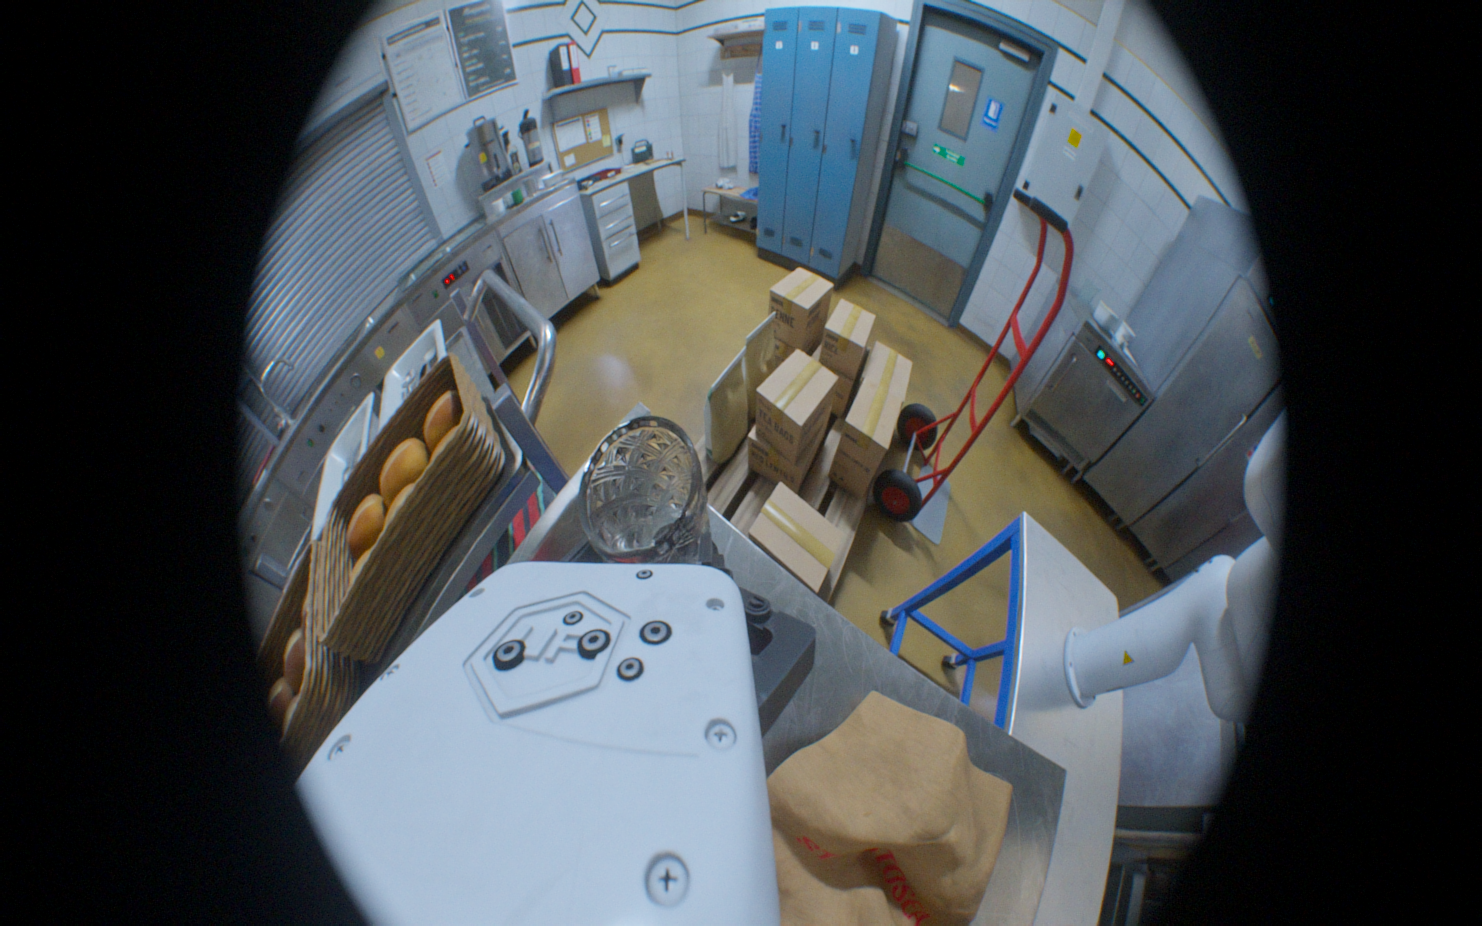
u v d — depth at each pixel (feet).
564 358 5.814
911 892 0.392
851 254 7.588
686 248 8.852
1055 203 3.469
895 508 4.043
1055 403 4.251
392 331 2.480
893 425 3.191
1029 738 0.791
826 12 3.245
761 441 3.508
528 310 0.915
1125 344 2.663
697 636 0.195
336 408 1.677
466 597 0.179
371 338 2.107
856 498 3.832
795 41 3.937
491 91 2.955
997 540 1.632
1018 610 1.150
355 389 2.002
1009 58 2.647
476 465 0.706
